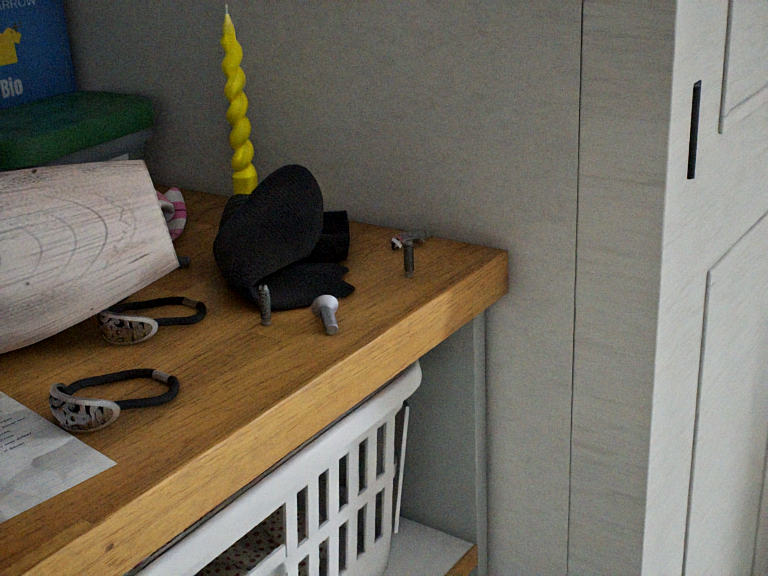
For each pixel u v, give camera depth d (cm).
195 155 100.8
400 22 81.5
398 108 84.6
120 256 65.5
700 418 93.1
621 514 86.2
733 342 99.2
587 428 85.1
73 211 64.3
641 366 80.0
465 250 83.5
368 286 77.7
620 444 83.7
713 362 94.6
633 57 71.4
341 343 68.9
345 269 79.8
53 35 102.4
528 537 93.3
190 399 62.8
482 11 77.0
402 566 92.1
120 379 65.3
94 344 70.7
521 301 84.4
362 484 100.7
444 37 79.7
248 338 70.3
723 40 79.1
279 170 81.0
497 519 94.7
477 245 84.4
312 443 74.1
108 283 66.1
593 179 76.6
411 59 82.2
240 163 89.6
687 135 75.1
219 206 97.2
